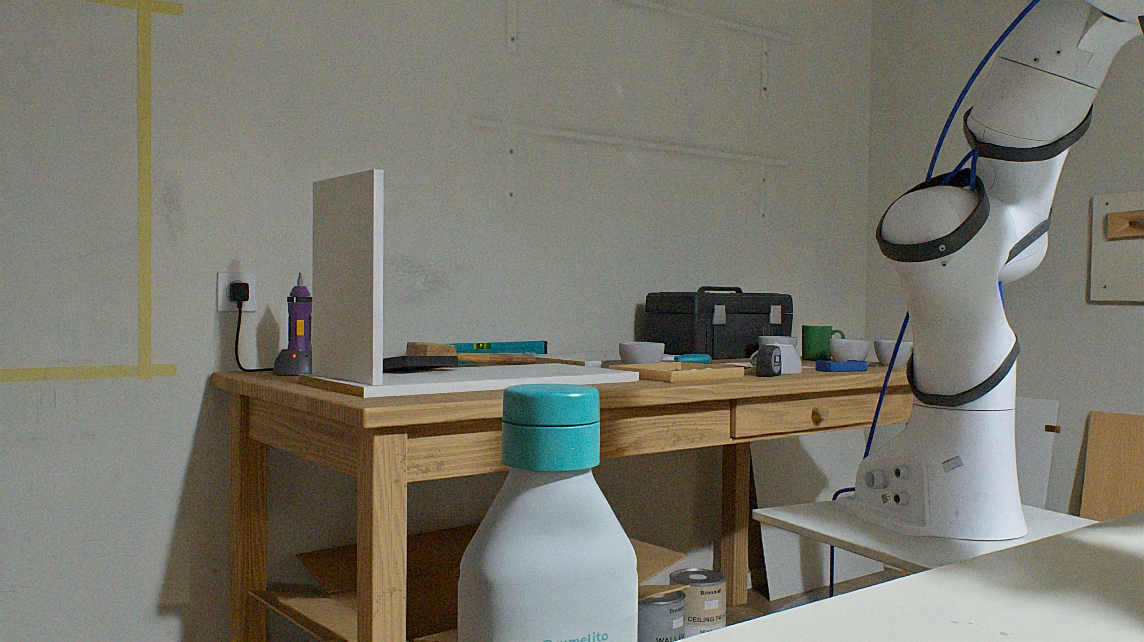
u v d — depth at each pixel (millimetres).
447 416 1556
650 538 2864
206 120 2065
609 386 1850
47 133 1887
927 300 1075
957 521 1072
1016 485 1095
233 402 2044
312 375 1811
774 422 2076
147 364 2009
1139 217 2677
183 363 2053
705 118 2943
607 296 2737
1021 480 2923
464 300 2459
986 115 1051
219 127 2082
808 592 3076
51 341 1902
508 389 334
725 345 2649
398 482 1540
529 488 327
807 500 3161
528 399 325
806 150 3226
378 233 1626
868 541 1055
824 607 573
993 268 1050
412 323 2373
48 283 1896
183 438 2058
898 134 3329
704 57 2933
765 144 3106
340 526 2277
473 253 2470
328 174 2232
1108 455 2756
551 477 326
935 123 3217
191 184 2051
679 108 2878
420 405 1527
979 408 1074
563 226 2637
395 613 1545
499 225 2514
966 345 1073
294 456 2205
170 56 2018
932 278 1047
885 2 3365
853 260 3393
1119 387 2764
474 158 2463
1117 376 2768
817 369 2287
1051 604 583
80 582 1947
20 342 1870
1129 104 2735
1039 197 1078
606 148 2718
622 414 1839
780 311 2764
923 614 562
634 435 1859
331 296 1760
